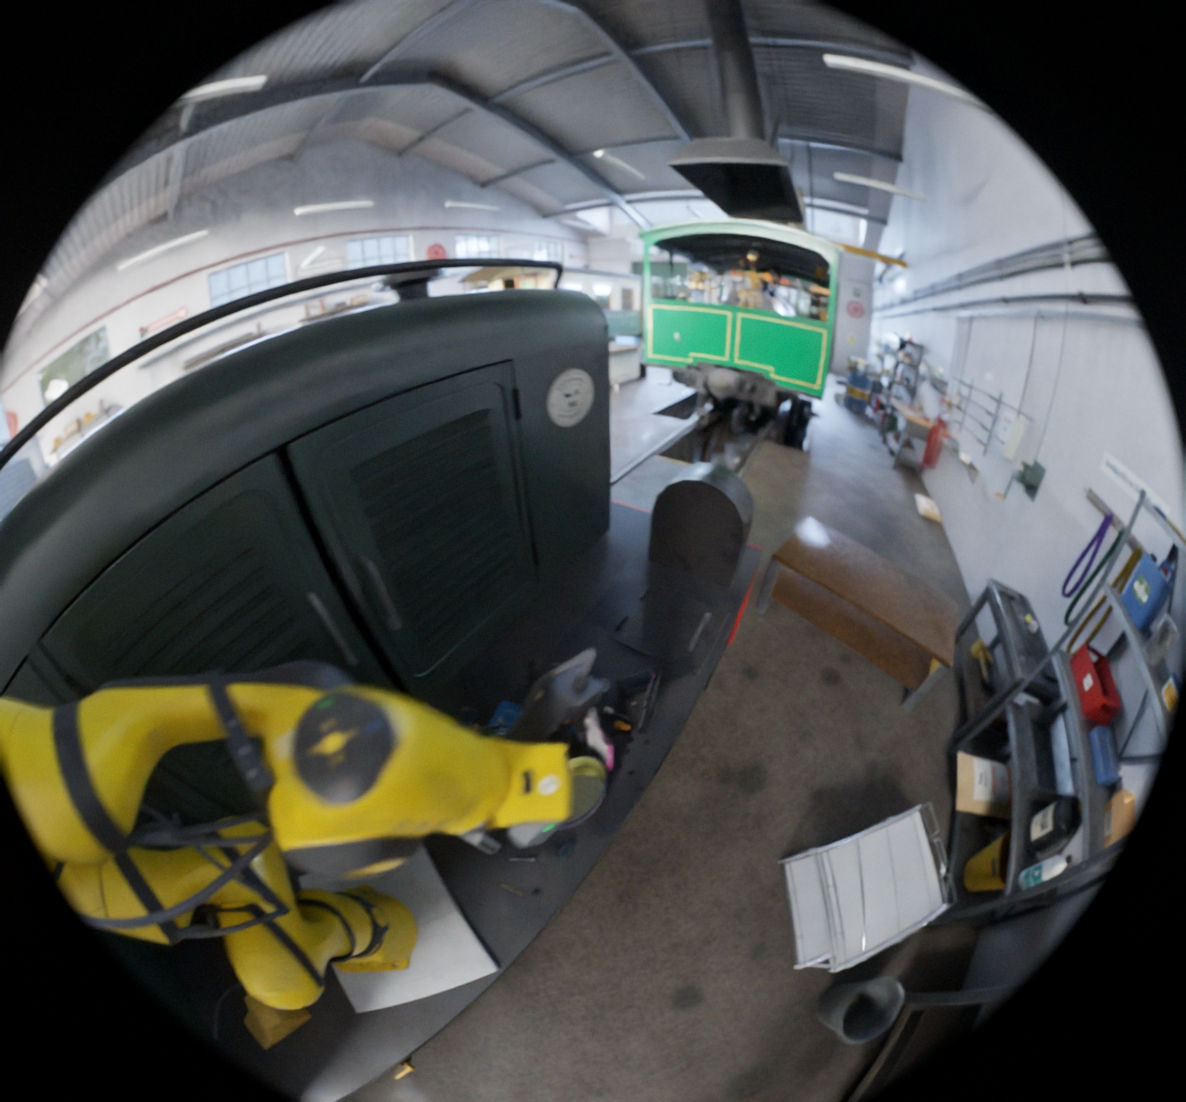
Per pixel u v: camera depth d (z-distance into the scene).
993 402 1.794
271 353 0.351
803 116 2.732
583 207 9.982
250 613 0.404
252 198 3.280
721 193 3.562
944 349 2.941
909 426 3.611
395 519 0.602
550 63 2.560
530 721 0.319
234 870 0.113
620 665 0.893
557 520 1.044
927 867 0.619
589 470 1.096
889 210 4.560
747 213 4.015
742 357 3.998
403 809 0.153
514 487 0.847
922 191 2.139
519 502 0.875
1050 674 0.741
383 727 0.163
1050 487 1.020
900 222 3.912
